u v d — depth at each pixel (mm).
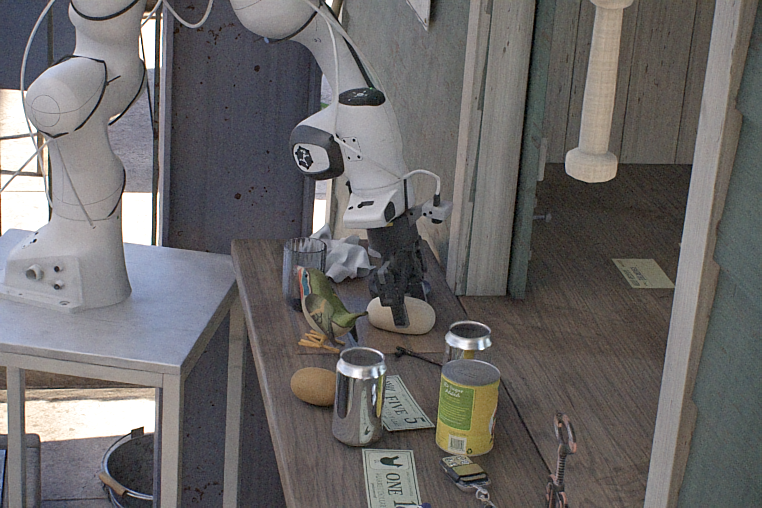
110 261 2585
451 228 2607
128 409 4145
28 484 3433
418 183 2922
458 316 2520
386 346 2397
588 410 2250
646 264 2775
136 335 2498
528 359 2389
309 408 2199
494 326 2491
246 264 2659
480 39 2446
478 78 2468
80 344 2455
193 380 3067
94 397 4193
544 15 2419
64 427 4034
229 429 2920
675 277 2732
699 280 1562
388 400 2236
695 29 3861
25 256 2582
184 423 3097
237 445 2929
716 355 1554
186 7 2806
